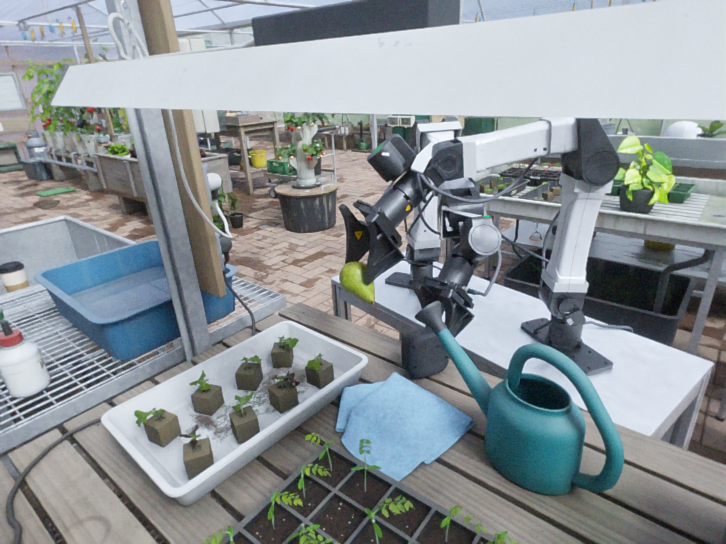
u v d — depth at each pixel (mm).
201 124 805
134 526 591
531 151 768
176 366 915
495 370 916
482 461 661
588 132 736
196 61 424
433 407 750
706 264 2585
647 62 200
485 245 763
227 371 865
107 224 4713
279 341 875
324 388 750
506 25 247
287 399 767
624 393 809
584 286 859
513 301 1139
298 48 344
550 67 225
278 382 789
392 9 304
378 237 748
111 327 890
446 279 817
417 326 1068
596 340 965
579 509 585
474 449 682
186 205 852
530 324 1016
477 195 853
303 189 4111
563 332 907
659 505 586
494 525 569
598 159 753
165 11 699
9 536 588
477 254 766
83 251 2014
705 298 1709
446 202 846
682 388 815
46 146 8235
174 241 865
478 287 1220
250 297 1247
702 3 196
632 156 2428
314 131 4048
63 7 4720
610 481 551
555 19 232
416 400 754
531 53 233
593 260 2480
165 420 714
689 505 584
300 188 4148
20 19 5526
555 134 749
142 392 844
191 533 578
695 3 197
